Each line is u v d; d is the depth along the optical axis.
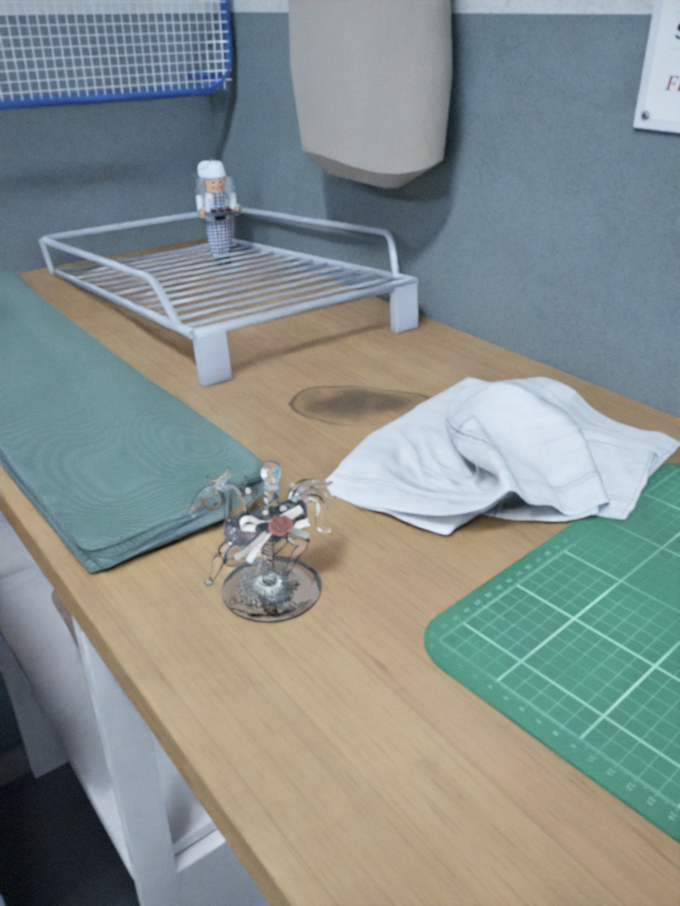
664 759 0.363
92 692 0.639
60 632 1.077
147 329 0.855
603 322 0.698
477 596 0.463
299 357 0.784
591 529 0.521
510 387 0.590
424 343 0.814
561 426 0.566
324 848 0.328
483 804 0.346
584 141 0.657
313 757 0.368
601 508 0.539
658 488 0.564
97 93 0.930
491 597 0.462
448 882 0.315
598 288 0.691
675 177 0.604
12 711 1.328
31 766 1.374
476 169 0.761
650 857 0.324
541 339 0.762
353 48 0.695
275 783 0.356
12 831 1.295
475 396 0.601
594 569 0.484
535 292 0.750
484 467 0.541
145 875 0.767
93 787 0.863
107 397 0.644
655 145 0.609
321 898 0.310
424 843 0.330
